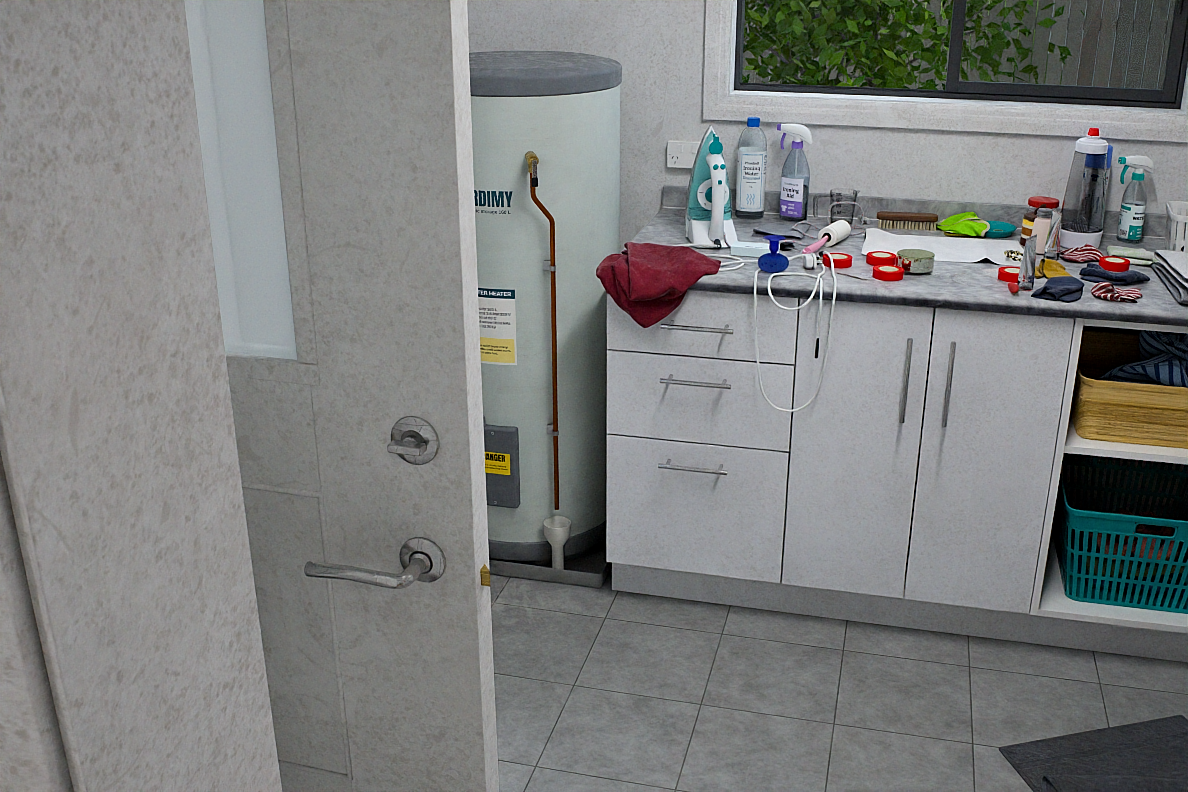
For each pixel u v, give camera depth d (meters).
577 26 3.281
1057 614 2.828
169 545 0.412
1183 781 2.428
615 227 3.116
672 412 2.887
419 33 1.079
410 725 1.382
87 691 0.374
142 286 0.384
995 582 2.838
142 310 0.385
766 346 2.767
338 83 1.119
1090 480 3.361
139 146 0.375
